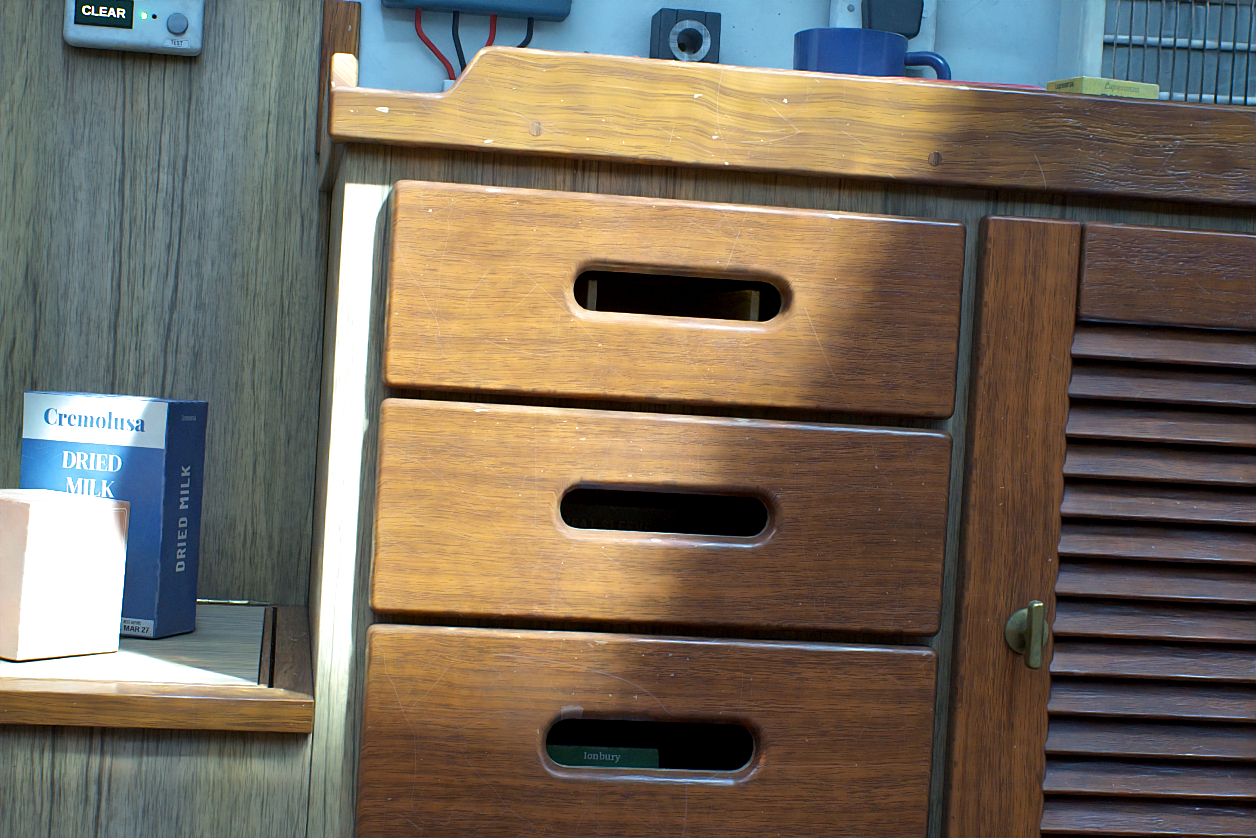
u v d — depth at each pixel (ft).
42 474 5.083
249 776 4.329
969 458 4.485
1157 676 4.546
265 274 5.787
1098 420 4.526
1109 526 4.557
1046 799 4.556
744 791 4.424
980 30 6.056
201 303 5.764
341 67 4.516
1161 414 4.561
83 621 4.694
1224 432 4.561
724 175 4.430
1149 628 4.547
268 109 5.773
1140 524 4.572
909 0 5.832
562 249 4.331
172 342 5.757
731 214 4.379
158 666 4.622
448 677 4.326
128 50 5.681
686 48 5.903
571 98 4.319
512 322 4.321
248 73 5.762
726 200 4.433
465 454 4.316
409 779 4.321
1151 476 4.529
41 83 5.685
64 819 4.278
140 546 5.010
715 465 4.392
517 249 4.317
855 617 4.446
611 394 4.359
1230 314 4.544
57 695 4.229
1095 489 4.545
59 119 5.694
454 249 4.299
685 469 4.383
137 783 4.297
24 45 5.675
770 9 5.966
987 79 6.064
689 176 4.420
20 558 4.547
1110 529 4.553
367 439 4.341
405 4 5.721
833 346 4.420
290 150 5.785
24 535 4.543
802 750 4.439
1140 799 4.592
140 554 5.011
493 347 4.317
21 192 5.686
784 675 4.428
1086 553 4.514
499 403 4.378
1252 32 5.141
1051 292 4.485
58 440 5.070
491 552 4.330
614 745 4.553
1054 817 4.536
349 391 4.332
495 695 4.341
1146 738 4.565
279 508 5.813
